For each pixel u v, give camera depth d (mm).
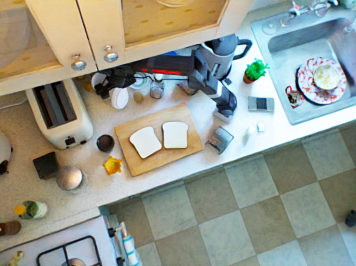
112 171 1333
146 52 870
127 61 883
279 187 2366
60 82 1289
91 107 1408
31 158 1340
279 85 1522
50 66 790
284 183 2376
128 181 1362
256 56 1542
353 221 2267
